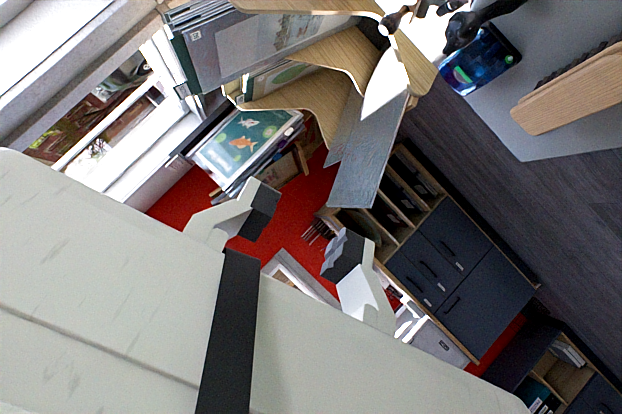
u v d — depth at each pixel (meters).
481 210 2.785
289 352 0.108
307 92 1.493
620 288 2.209
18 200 0.099
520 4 0.407
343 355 0.115
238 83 1.371
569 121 0.433
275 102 1.473
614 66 0.347
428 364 0.128
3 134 0.864
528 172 2.026
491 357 3.439
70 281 0.093
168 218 3.009
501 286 2.803
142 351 0.091
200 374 0.094
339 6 0.730
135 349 0.090
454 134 2.286
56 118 0.942
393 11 0.611
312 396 0.103
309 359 0.109
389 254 2.708
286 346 0.109
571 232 2.147
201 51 0.833
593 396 3.157
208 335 0.100
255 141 1.654
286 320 0.114
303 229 3.179
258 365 0.102
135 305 0.096
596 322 2.770
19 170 0.103
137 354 0.090
